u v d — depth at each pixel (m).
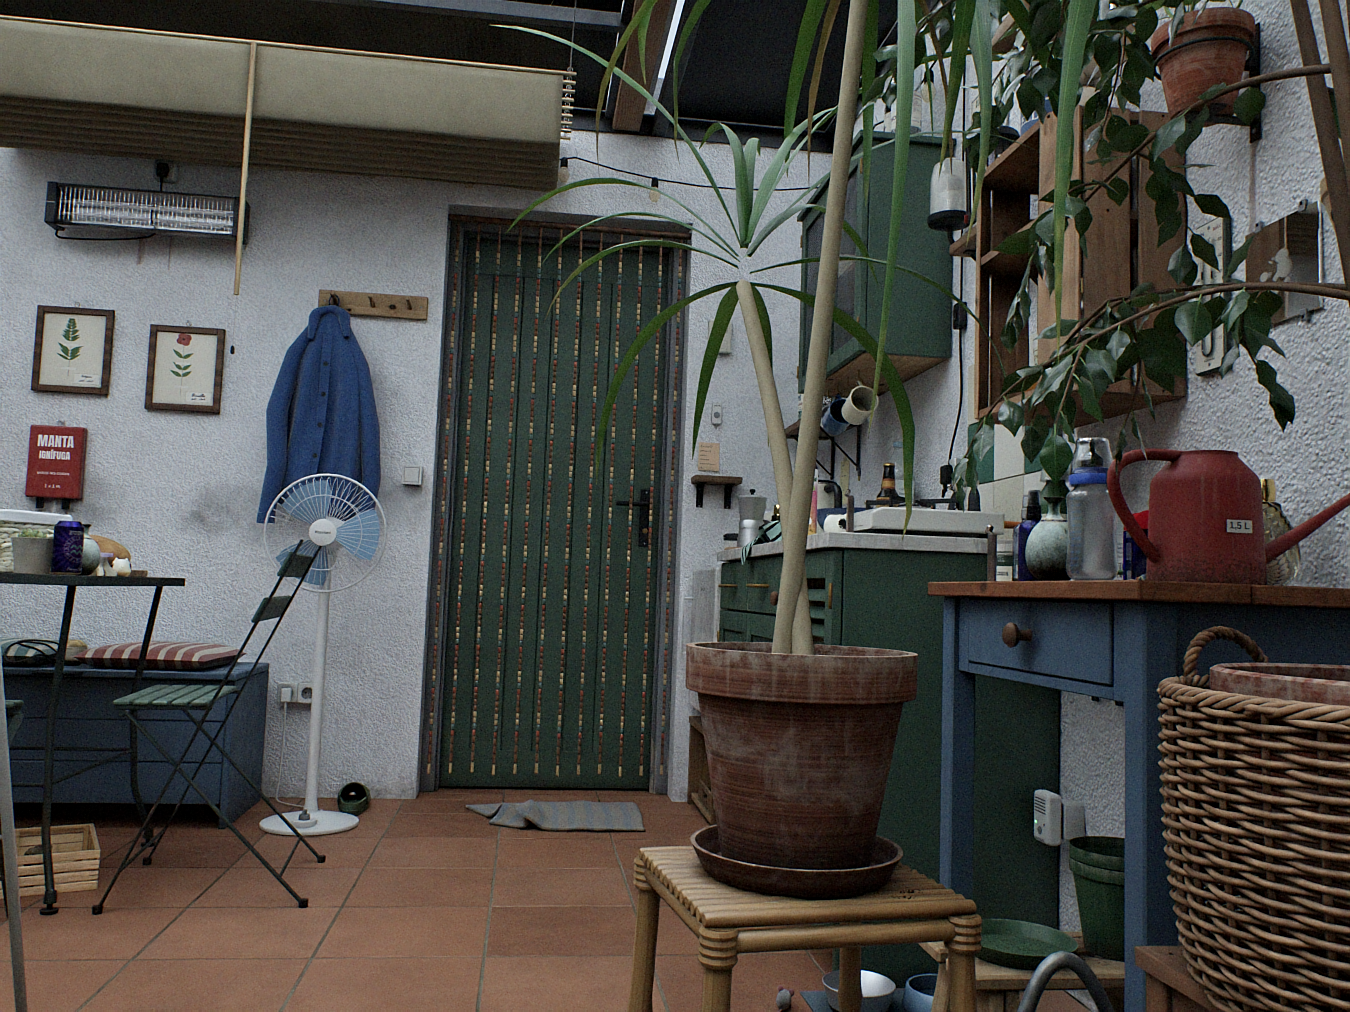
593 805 3.530
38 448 3.471
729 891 0.932
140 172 3.619
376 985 1.919
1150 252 1.735
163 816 3.187
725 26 3.220
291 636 3.568
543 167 3.499
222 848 2.840
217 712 3.074
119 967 1.961
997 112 1.204
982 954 1.443
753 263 3.885
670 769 3.773
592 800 3.666
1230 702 0.827
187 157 3.566
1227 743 0.828
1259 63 1.584
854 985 1.117
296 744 3.542
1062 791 2.066
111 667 3.064
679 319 3.862
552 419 3.770
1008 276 2.077
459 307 3.857
